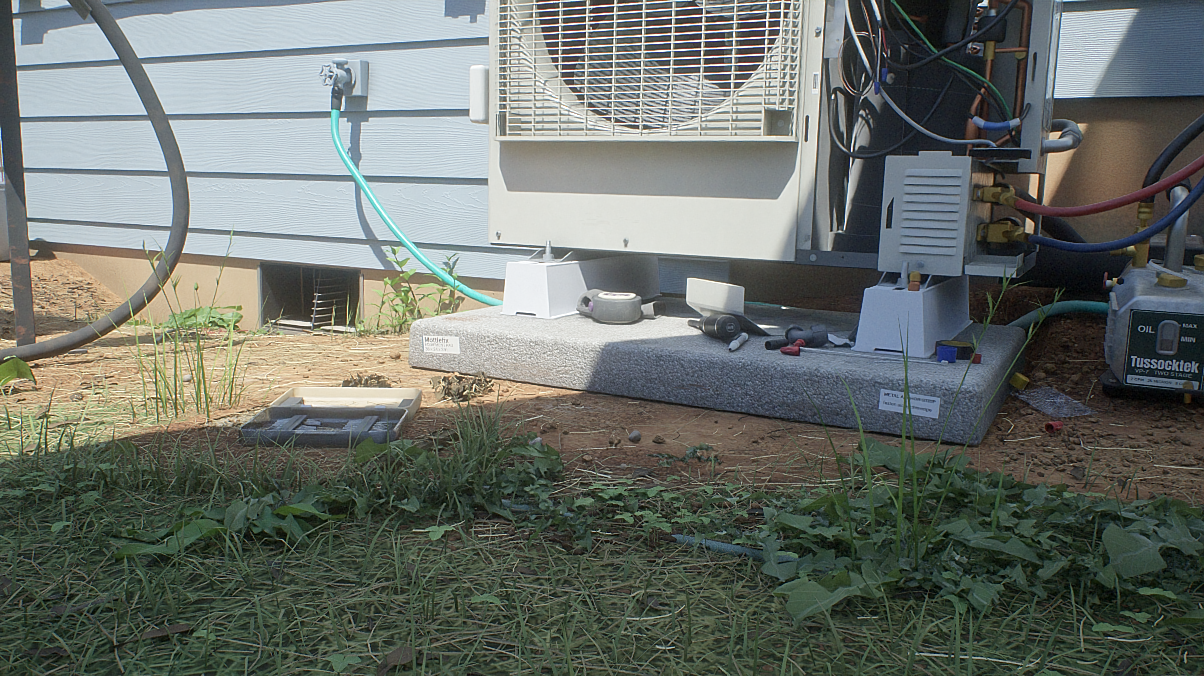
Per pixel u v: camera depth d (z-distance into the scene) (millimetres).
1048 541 819
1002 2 1551
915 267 1448
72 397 1324
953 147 1557
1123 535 768
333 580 756
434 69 2530
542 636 673
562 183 1720
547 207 1741
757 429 1254
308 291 3890
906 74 1495
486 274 2534
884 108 1515
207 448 1058
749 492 967
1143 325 1269
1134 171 1812
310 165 2777
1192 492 1029
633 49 1732
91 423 1204
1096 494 965
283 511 840
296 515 863
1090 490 1027
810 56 1487
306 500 865
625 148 1651
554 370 1473
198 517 858
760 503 959
